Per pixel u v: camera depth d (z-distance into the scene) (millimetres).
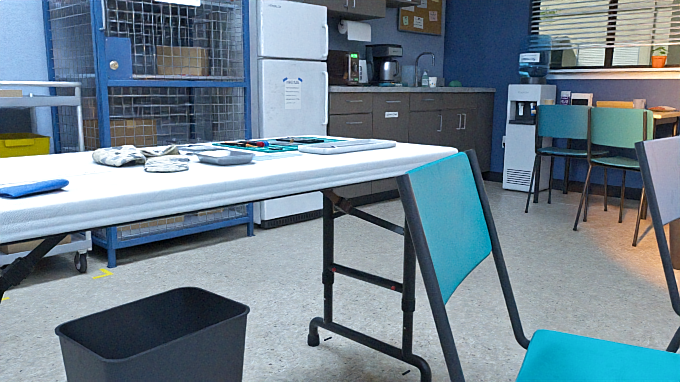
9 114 3021
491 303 2427
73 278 2702
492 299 2474
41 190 854
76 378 1210
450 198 936
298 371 1834
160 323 1455
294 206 3764
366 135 4214
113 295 2487
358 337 1848
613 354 970
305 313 2305
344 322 2219
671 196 1345
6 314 2272
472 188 1033
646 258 3093
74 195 852
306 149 1419
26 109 3078
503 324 2212
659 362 942
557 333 1046
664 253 1225
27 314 2274
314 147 1490
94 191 885
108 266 2866
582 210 4307
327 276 1911
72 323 1280
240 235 3507
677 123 4312
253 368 1851
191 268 2864
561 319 2264
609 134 3460
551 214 4162
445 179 935
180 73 3183
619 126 3389
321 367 1861
